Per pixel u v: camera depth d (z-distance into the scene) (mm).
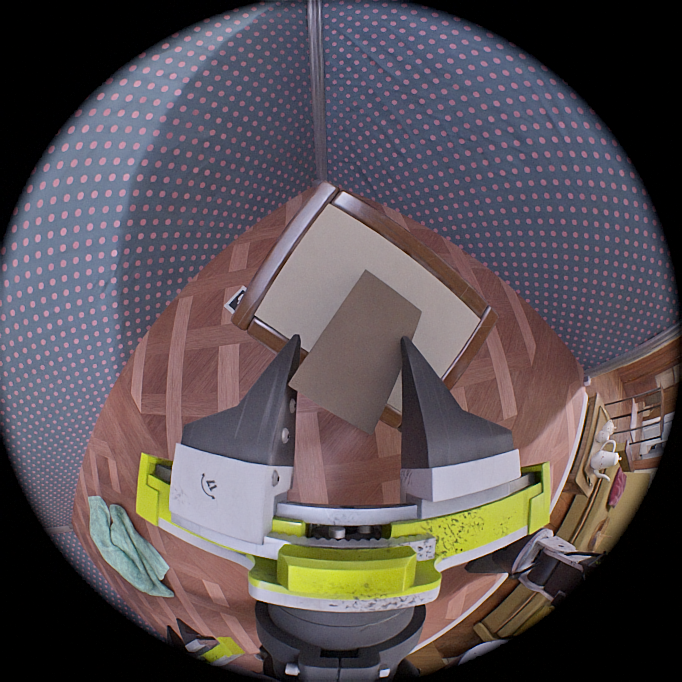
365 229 113
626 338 129
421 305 121
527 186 176
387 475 241
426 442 60
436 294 119
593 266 154
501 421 257
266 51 87
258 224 402
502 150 159
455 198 297
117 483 201
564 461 209
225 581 157
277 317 126
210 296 338
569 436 227
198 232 301
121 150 87
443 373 129
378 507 61
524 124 94
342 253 117
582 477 396
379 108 216
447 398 72
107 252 167
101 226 135
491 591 116
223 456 58
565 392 263
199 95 106
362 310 101
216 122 168
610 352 182
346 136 308
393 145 278
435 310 121
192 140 166
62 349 138
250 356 299
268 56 99
